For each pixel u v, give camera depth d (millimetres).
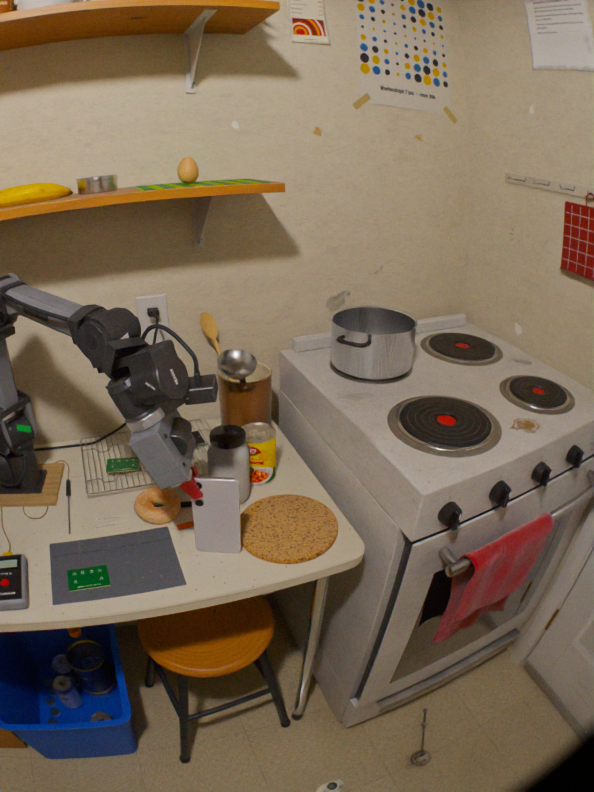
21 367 1092
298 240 1162
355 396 960
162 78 956
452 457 736
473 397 915
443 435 786
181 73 962
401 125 1124
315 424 1037
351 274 1228
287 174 1100
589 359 898
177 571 760
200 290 1143
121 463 1035
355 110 1083
